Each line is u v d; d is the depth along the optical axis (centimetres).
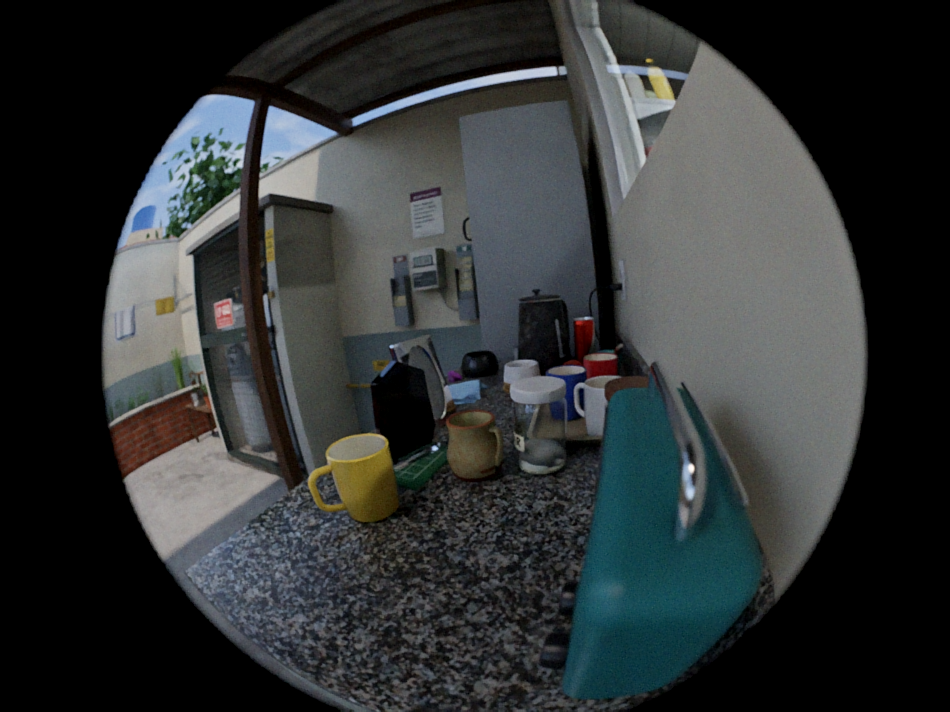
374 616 22.5
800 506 11.0
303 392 190.2
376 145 194.8
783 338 15.5
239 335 183.8
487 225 116.5
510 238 115.5
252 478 202.9
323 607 22.6
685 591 8.3
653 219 48.1
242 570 25.0
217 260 218.9
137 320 223.9
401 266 207.8
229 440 225.1
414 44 126.8
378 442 41.9
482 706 12.8
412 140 188.2
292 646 16.4
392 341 220.8
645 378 41.8
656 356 57.1
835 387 9.3
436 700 13.4
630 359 78.1
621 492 15.3
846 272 7.1
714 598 7.5
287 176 218.2
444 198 191.8
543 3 89.6
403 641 19.8
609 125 89.3
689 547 10.1
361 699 12.0
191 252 189.8
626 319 94.8
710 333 29.8
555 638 14.1
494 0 83.2
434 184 191.4
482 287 121.9
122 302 189.9
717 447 15.9
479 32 120.3
